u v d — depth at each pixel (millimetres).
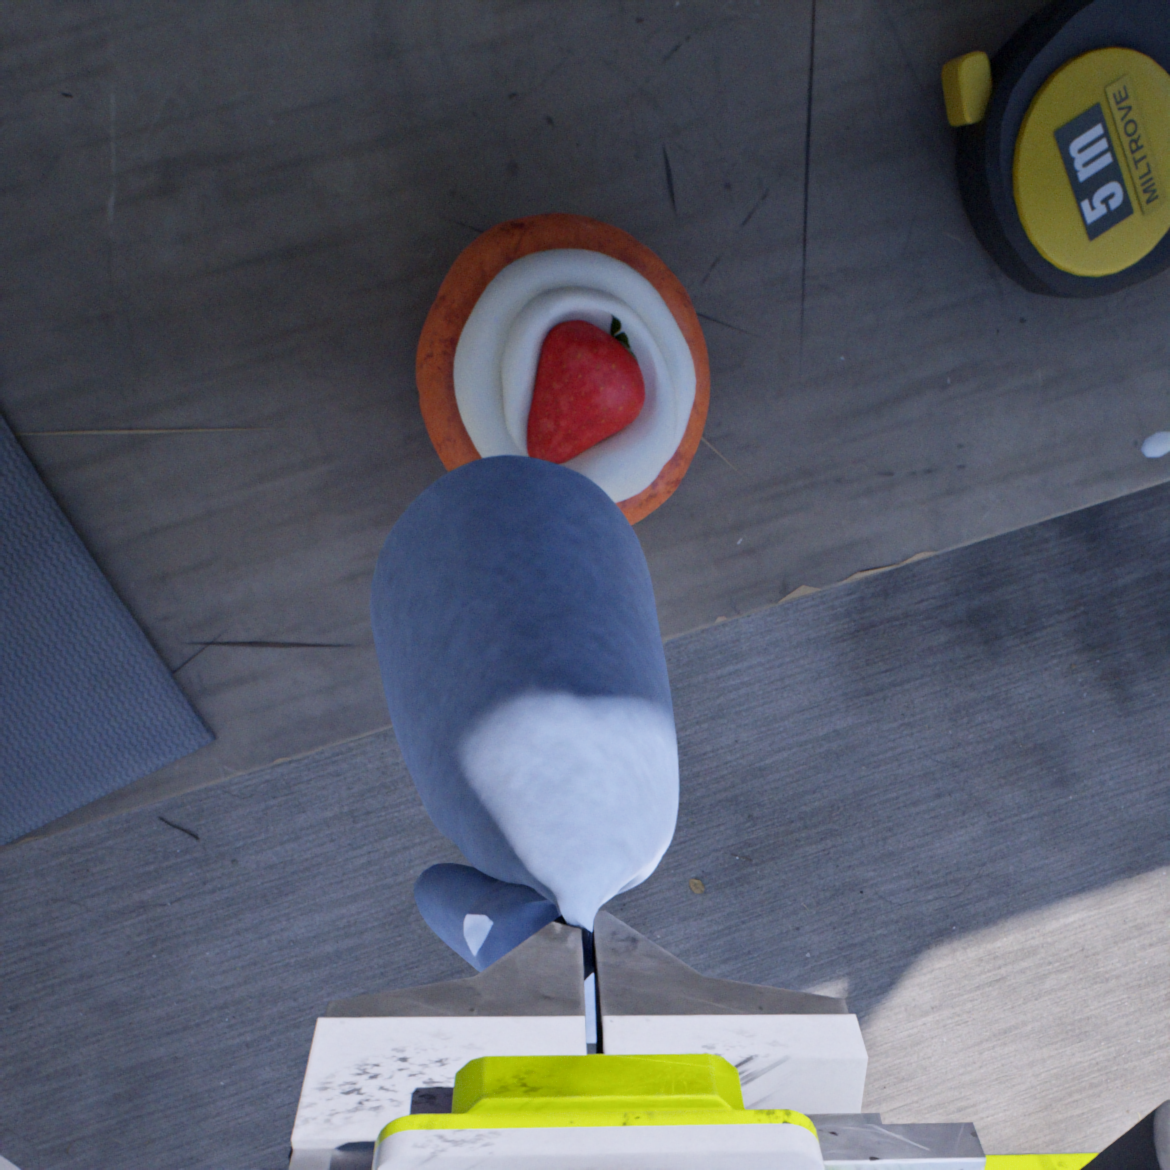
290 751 443
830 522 450
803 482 442
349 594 425
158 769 436
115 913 1296
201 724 431
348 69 364
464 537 320
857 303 421
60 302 372
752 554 449
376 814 1312
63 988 1318
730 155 394
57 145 356
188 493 401
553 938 246
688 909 1438
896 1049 1587
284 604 422
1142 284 438
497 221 388
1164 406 458
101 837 1260
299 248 380
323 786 1287
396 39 363
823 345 424
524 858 265
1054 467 459
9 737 418
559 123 380
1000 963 1565
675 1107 175
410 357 399
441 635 313
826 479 443
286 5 354
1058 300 434
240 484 403
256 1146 1448
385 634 343
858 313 422
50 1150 1394
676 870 1414
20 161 356
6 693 412
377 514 416
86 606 406
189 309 380
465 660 304
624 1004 215
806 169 400
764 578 453
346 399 400
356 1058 196
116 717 423
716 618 456
